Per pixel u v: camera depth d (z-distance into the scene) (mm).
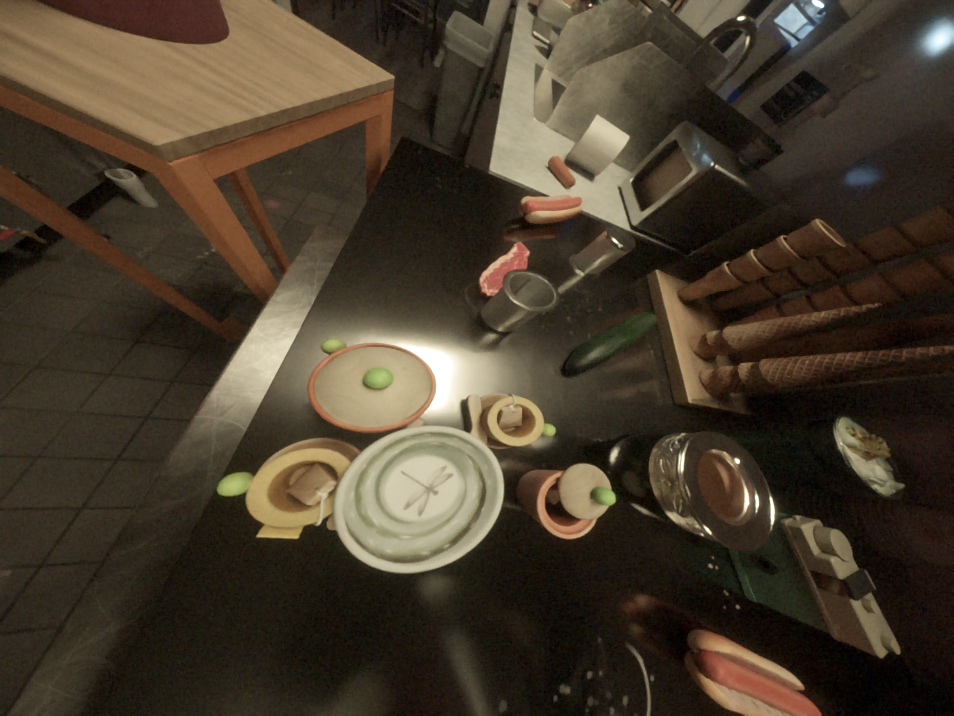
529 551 208
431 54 2461
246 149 259
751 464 195
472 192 375
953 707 280
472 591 184
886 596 329
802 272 362
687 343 386
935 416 333
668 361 374
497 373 266
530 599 195
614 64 473
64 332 808
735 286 378
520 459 237
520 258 338
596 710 182
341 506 131
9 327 769
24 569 618
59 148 796
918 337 278
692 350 383
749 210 464
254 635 141
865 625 202
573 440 266
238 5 304
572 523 192
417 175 346
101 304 867
